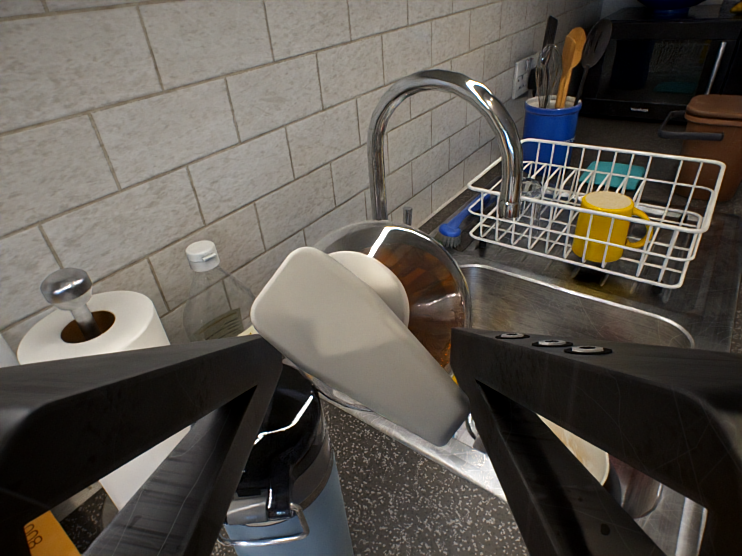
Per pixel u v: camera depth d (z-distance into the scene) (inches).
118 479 16.04
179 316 21.42
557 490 2.88
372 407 3.40
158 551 2.60
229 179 21.57
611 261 30.15
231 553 17.67
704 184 37.12
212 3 18.61
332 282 3.54
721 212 35.72
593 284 29.99
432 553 17.10
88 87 15.87
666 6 51.82
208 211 21.12
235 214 22.41
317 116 25.10
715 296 27.71
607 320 28.57
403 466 20.09
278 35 21.60
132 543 2.65
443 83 19.87
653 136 50.78
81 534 18.78
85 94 15.86
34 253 15.93
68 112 15.60
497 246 34.77
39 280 16.29
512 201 20.70
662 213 36.79
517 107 48.59
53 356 13.74
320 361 3.49
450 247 34.73
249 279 24.33
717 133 34.24
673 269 29.18
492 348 3.34
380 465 20.22
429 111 34.43
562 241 34.63
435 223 38.22
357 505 18.82
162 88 17.91
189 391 2.61
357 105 27.55
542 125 41.92
